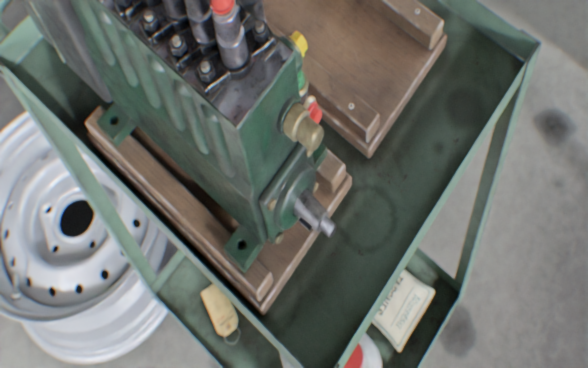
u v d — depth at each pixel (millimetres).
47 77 867
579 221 1593
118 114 773
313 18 854
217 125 571
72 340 1498
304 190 670
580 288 1534
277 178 644
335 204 764
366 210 775
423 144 802
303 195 666
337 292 740
